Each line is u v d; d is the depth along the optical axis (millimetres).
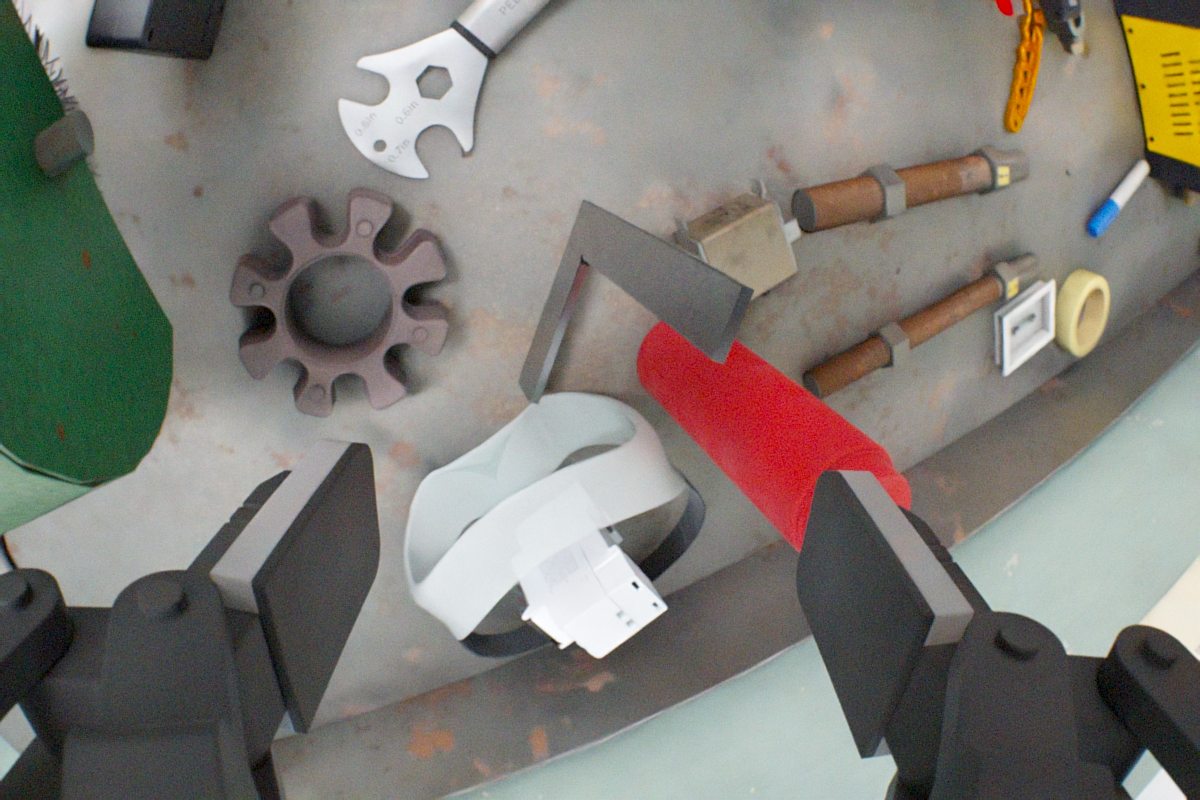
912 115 376
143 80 223
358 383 324
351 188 285
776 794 342
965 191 384
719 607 443
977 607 66
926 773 55
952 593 63
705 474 430
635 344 373
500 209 316
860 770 339
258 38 239
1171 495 422
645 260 259
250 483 322
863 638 72
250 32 236
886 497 83
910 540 73
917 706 59
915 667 61
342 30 252
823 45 336
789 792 341
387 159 283
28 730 314
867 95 359
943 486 483
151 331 182
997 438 509
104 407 136
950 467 498
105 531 296
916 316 427
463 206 308
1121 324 587
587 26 291
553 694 408
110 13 133
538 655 439
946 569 74
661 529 437
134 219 248
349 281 303
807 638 403
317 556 71
